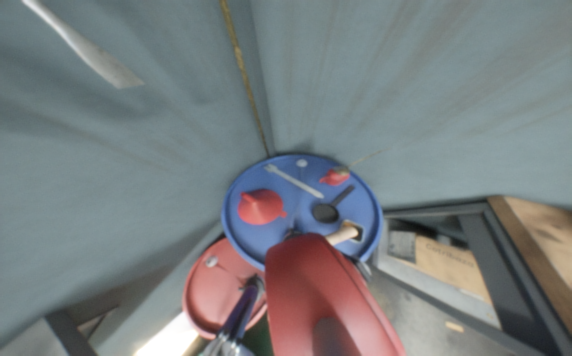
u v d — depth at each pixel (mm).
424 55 208
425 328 688
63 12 107
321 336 57
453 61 202
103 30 126
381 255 779
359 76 265
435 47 197
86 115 141
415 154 385
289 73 311
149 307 411
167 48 168
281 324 65
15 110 110
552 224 330
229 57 243
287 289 78
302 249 106
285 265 94
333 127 410
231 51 240
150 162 215
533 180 323
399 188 582
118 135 169
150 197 244
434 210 577
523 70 186
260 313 393
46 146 130
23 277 158
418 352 635
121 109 160
